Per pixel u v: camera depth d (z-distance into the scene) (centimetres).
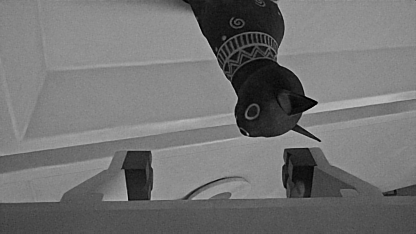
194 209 11.0
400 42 73.7
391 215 10.7
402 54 74.6
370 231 10.1
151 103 55.4
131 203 11.4
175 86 57.1
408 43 74.9
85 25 47.5
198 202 11.4
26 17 41.0
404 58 74.6
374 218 10.6
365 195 12.8
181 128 58.1
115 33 50.0
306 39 63.7
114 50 52.3
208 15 39.0
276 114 32.4
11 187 62.4
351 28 65.3
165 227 10.3
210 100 58.7
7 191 61.2
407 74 74.1
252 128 33.6
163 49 55.1
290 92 31.0
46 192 76.2
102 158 58.1
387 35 70.4
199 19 41.1
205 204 11.3
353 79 69.2
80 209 11.1
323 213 10.8
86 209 11.1
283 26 41.8
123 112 53.7
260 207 11.0
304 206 11.1
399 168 143.0
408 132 115.1
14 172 53.6
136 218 10.7
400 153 128.9
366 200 11.4
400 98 74.6
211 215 10.8
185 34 54.1
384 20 66.4
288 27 59.9
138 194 15.3
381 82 71.5
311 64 66.5
